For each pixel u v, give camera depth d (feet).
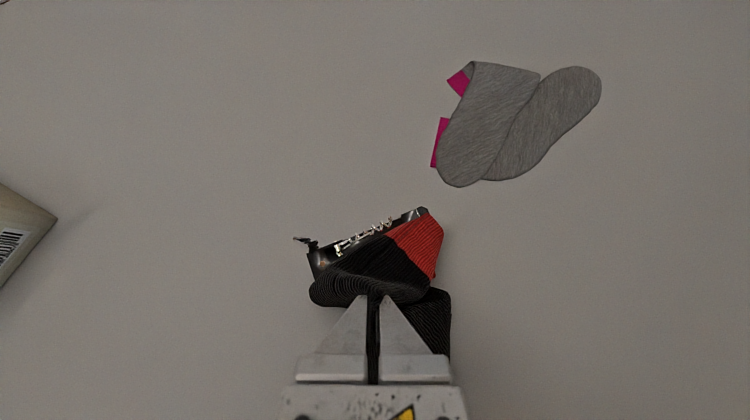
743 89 0.979
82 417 0.744
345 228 0.869
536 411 0.734
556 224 0.863
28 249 0.850
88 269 0.846
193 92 1.007
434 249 0.728
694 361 0.759
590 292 0.810
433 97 0.988
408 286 0.673
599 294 0.808
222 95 1.002
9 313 0.816
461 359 0.768
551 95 0.975
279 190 0.904
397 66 1.024
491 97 0.959
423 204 0.886
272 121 0.971
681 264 0.827
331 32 1.069
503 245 0.848
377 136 0.951
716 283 0.811
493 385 0.751
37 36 1.083
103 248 0.862
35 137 0.967
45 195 0.911
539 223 0.865
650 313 0.793
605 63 1.016
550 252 0.841
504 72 0.964
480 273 0.828
